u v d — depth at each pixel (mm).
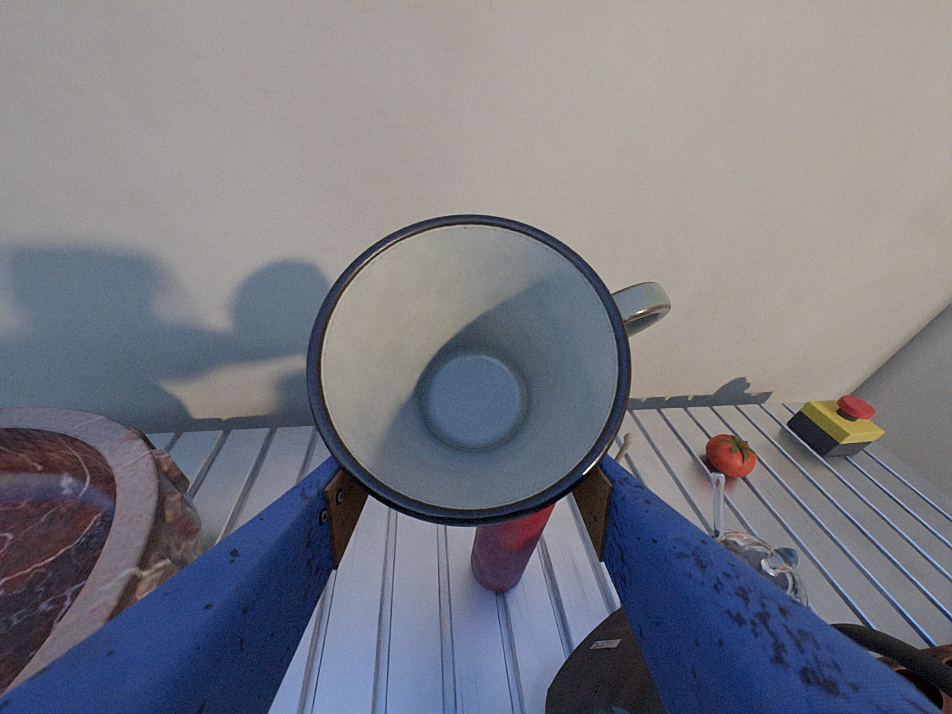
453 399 171
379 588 298
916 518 435
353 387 99
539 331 132
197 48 245
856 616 329
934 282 576
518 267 114
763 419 550
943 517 438
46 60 235
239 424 475
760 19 298
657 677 59
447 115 298
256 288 361
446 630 290
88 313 344
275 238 334
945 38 338
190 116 267
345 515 84
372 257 96
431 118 297
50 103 248
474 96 293
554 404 124
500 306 135
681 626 52
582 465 82
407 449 108
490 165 330
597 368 101
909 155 413
